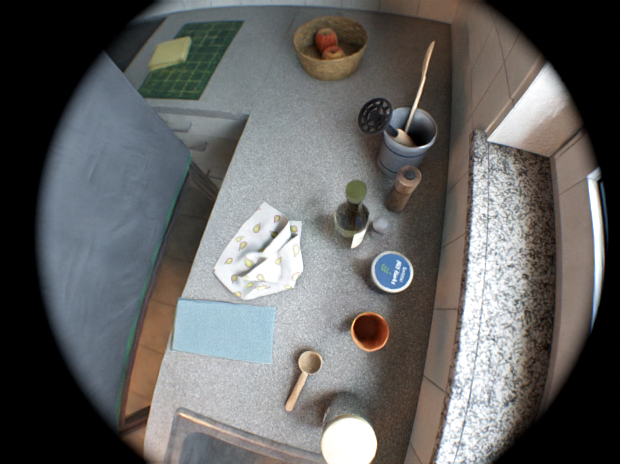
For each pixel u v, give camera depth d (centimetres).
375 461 48.2
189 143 106.7
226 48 86.7
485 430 32.7
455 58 74.3
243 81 80.9
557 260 38.5
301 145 71.7
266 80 80.2
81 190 50.0
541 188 43.0
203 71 83.8
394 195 57.0
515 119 39.6
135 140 63.0
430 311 56.6
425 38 82.2
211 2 95.1
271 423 51.9
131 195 65.8
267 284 59.8
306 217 65.2
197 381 55.3
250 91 79.2
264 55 84.0
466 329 37.3
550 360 34.2
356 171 68.1
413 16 86.3
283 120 74.7
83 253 52.8
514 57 36.5
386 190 65.9
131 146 62.2
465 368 35.7
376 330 54.8
